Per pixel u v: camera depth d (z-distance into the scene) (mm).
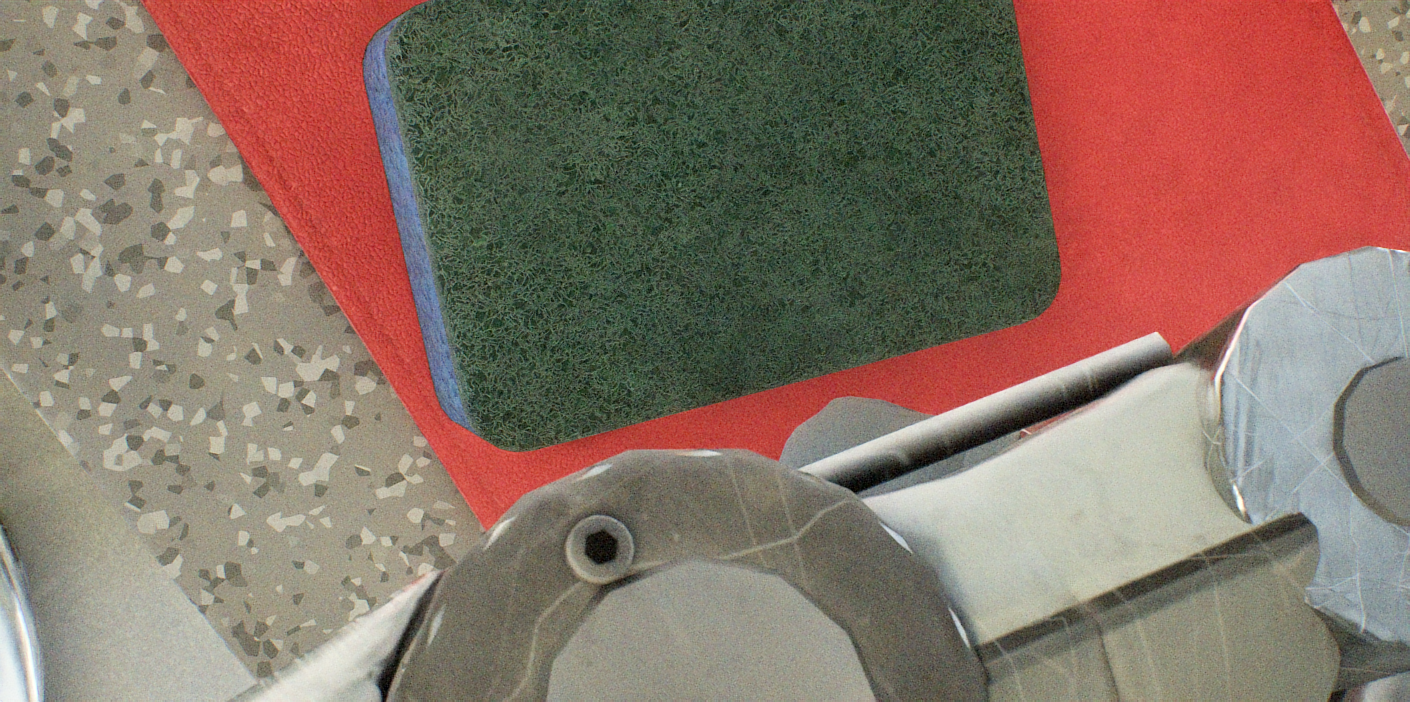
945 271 298
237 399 303
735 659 74
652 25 282
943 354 334
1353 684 91
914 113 295
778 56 288
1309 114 352
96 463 297
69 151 293
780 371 291
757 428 325
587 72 279
